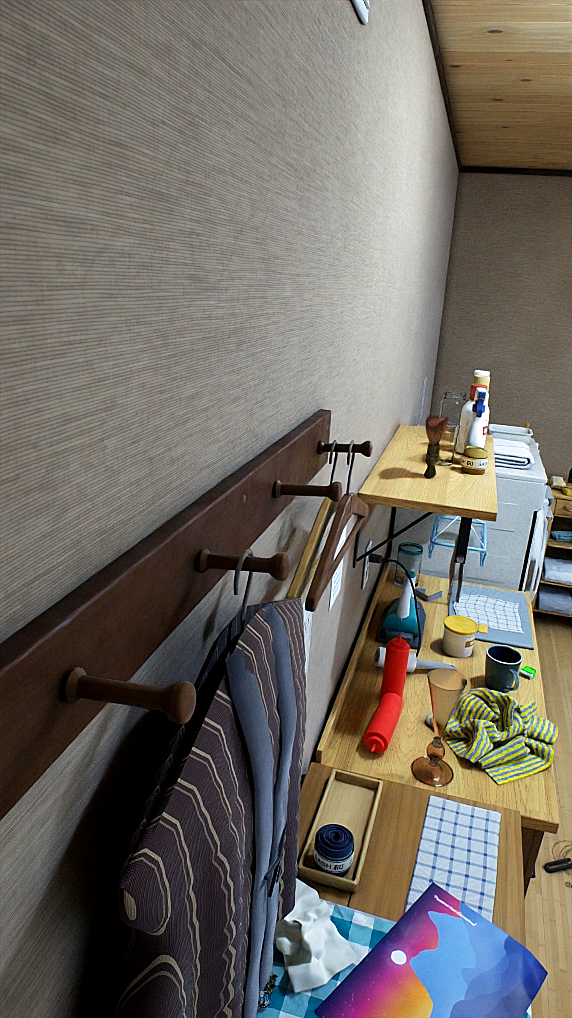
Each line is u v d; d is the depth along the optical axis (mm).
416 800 1197
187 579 493
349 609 1574
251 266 576
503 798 1275
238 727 479
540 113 2196
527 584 2280
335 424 1059
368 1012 822
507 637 1867
